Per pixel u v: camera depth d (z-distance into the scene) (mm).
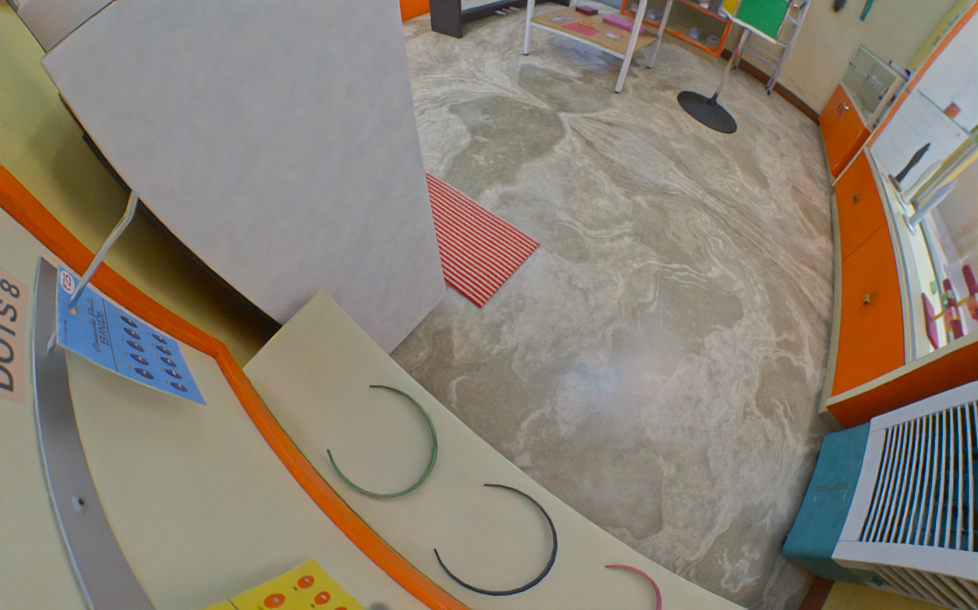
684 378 823
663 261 1003
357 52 288
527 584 265
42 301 71
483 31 1853
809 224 1124
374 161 417
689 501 663
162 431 134
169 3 109
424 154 1223
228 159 250
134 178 174
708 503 653
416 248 645
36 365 52
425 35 1829
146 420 125
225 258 308
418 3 1956
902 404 378
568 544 292
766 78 1843
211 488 138
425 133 1287
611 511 670
